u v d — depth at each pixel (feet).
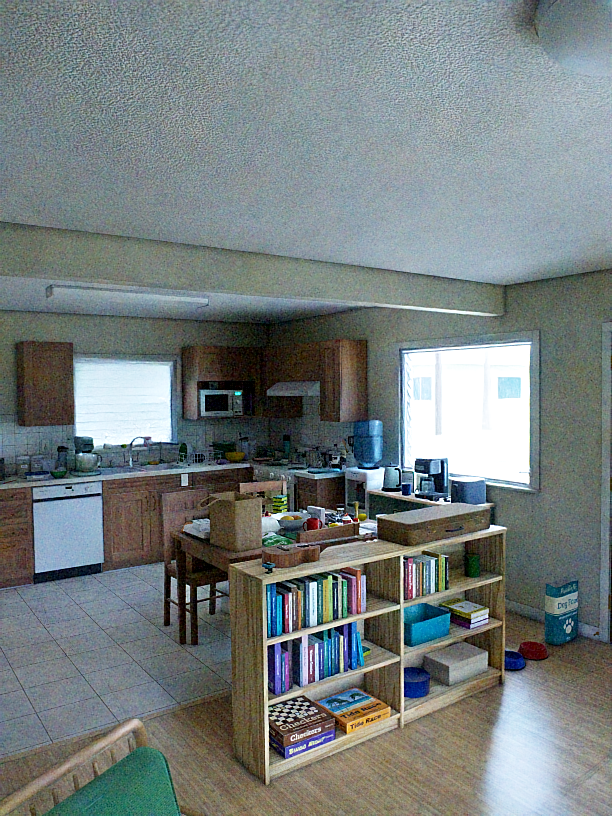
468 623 11.524
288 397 22.584
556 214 9.162
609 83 5.121
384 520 10.939
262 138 6.273
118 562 19.744
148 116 5.711
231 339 23.799
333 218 9.329
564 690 11.617
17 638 14.303
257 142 6.376
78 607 16.384
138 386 22.127
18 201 8.220
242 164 7.008
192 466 21.248
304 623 9.385
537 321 14.971
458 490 15.758
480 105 5.553
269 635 9.014
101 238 10.017
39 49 4.513
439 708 11.033
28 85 5.056
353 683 10.996
